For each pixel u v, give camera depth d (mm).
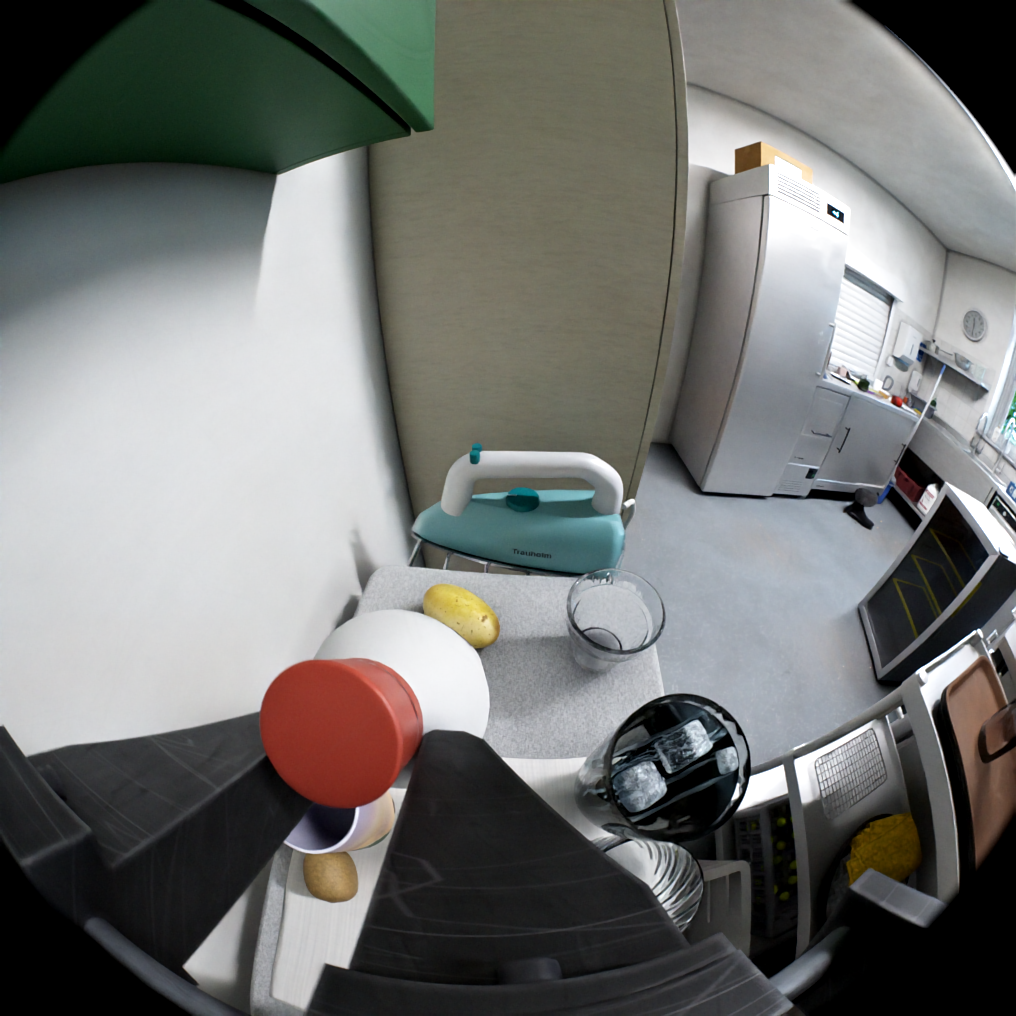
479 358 477
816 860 181
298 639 298
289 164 156
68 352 64
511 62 191
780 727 779
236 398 209
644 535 1640
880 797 203
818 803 283
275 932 69
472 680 96
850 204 893
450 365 488
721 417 1621
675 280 370
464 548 429
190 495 171
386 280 409
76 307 60
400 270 400
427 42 88
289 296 246
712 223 1342
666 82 177
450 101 237
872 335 1418
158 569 141
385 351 479
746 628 1151
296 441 297
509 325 443
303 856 139
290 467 290
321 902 108
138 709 102
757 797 526
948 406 1126
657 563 1487
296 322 266
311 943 72
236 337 195
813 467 1653
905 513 1639
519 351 466
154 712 113
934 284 835
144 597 127
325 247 278
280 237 208
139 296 100
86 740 55
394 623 99
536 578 389
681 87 177
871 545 1416
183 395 156
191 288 138
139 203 69
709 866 358
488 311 432
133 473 123
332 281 309
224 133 74
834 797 267
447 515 421
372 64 63
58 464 70
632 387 479
